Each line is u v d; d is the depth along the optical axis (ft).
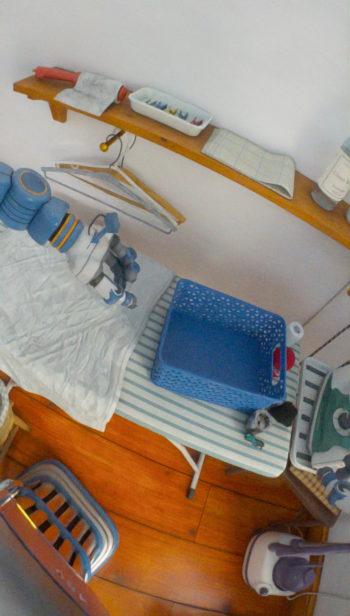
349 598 2.639
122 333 2.171
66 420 4.215
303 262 2.823
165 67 1.969
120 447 4.251
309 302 3.148
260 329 2.598
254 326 2.364
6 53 2.127
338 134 1.900
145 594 3.127
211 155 1.864
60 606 0.537
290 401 2.288
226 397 1.948
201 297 2.240
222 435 1.983
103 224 3.357
